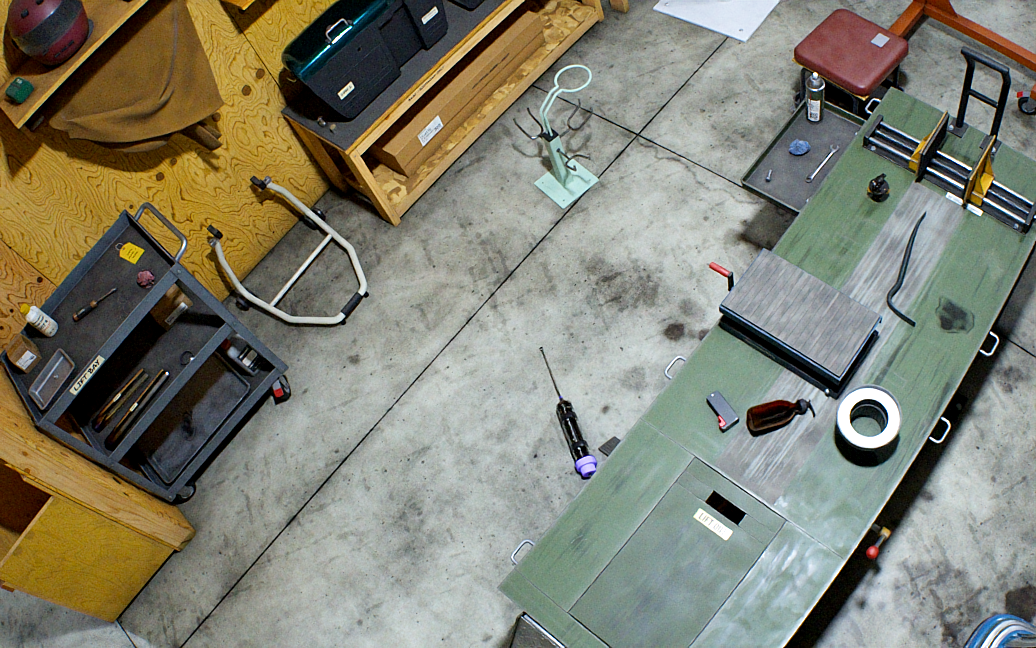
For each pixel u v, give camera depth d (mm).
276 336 3480
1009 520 2338
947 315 2170
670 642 1981
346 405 3223
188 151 3098
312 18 3200
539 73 3745
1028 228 2212
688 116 3453
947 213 2315
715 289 3035
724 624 1965
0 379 2517
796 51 2958
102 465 2784
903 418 2077
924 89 3205
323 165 3614
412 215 3589
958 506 2417
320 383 3305
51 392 2525
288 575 2943
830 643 2344
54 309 2720
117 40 2469
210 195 3296
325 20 2955
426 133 3484
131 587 2979
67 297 2726
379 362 3276
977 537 2350
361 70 3051
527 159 3567
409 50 3217
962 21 3107
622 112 3557
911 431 2054
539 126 3642
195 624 2940
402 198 3517
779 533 2035
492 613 2688
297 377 3350
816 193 2474
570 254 3276
